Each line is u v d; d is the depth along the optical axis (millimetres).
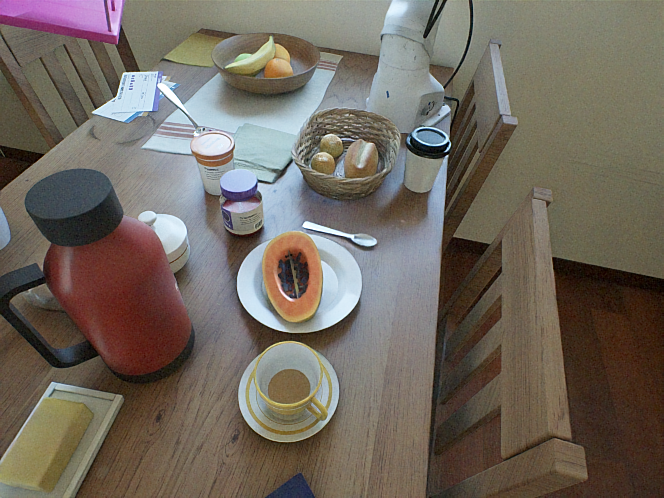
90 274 375
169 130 897
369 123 877
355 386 532
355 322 597
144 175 792
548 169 1394
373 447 483
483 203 1555
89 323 409
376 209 766
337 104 1020
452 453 1200
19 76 950
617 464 1206
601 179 1376
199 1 1256
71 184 360
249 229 679
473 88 1071
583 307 1588
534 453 385
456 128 1161
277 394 499
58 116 1728
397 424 503
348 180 711
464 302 802
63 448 432
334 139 834
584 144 1304
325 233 716
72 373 522
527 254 542
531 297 490
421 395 529
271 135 892
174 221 615
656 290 1662
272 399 494
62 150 830
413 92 889
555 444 362
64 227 340
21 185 752
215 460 464
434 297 636
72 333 559
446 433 630
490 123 798
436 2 758
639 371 1416
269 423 479
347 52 1233
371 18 1180
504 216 1576
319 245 672
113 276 382
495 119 773
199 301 606
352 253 688
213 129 891
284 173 822
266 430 472
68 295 378
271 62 983
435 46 1195
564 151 1335
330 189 748
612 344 1483
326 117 873
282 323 568
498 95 803
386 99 910
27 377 515
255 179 645
